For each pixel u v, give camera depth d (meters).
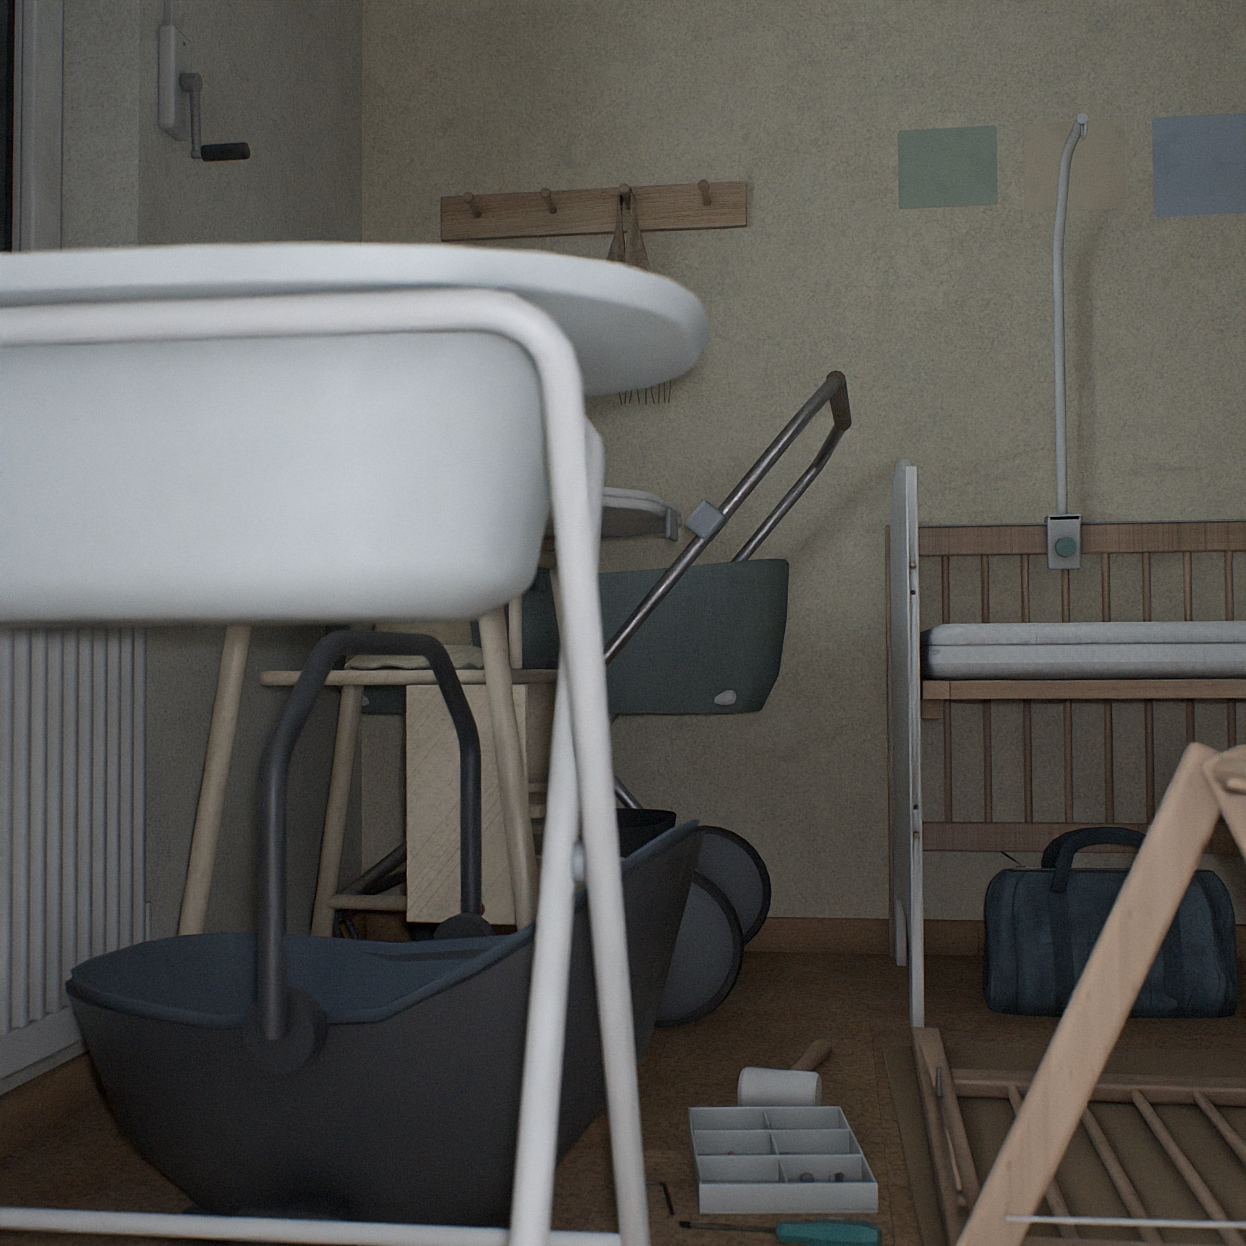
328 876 2.195
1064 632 2.157
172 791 2.112
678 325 0.880
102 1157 1.645
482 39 2.981
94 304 0.800
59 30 1.988
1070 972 2.258
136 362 0.825
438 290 0.777
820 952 2.814
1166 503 2.765
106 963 1.519
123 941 1.758
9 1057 1.503
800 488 2.758
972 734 2.801
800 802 2.841
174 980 1.599
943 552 2.774
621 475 2.911
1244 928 2.709
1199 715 2.744
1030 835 2.734
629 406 2.914
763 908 2.743
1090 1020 1.043
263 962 1.242
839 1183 1.465
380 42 3.011
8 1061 1.501
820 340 2.865
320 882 2.198
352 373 0.825
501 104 2.970
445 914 1.748
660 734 2.884
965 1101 1.816
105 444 0.831
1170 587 2.759
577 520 0.818
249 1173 1.328
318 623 1.045
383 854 2.953
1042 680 2.155
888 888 2.813
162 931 2.075
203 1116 1.330
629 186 2.928
